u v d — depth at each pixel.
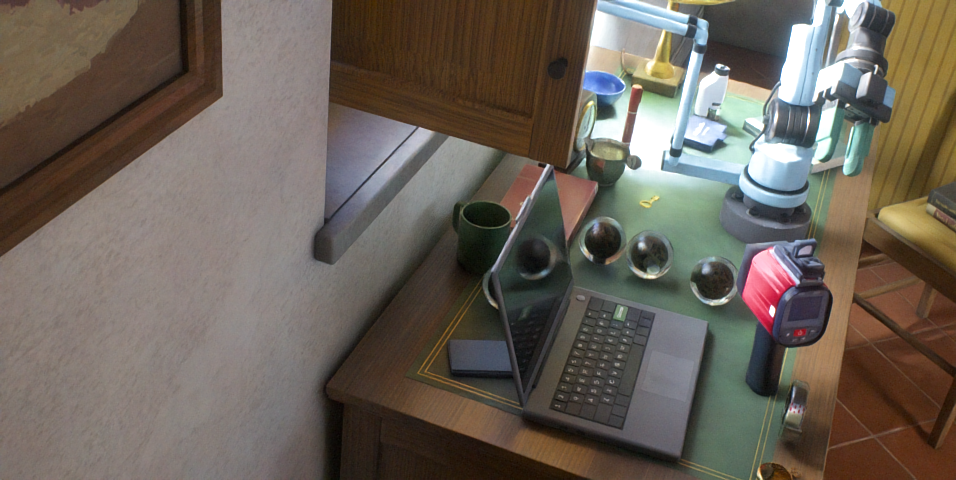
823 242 2.025
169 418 1.184
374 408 1.555
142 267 1.046
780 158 1.920
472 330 1.704
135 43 0.921
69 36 0.838
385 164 1.575
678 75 2.487
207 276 1.174
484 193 2.040
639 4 1.913
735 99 2.485
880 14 1.540
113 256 0.994
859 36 1.537
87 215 0.939
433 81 1.403
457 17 1.341
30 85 0.812
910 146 3.120
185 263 1.122
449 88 1.400
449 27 1.352
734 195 2.029
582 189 2.028
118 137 0.916
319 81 1.301
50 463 0.992
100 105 0.899
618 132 2.294
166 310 1.112
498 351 1.652
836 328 1.810
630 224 2.005
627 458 1.511
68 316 0.954
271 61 1.174
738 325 1.787
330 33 1.295
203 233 1.139
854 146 1.518
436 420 1.533
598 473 1.482
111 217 0.973
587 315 1.735
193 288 1.152
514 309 1.508
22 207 0.824
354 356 1.626
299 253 1.389
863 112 1.514
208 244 1.156
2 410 0.904
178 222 1.085
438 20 1.353
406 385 1.586
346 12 1.394
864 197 2.179
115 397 1.066
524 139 1.388
